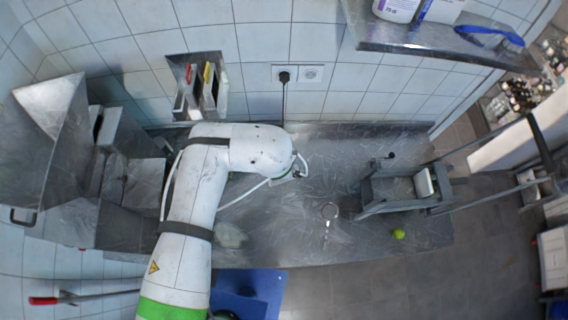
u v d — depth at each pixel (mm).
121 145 612
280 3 545
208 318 781
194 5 527
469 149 2120
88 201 498
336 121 1050
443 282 1600
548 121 1137
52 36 502
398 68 767
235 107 948
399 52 448
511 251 1679
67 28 497
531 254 1649
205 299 362
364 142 1103
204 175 448
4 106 381
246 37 639
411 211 972
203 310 351
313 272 1645
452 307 1507
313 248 903
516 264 1621
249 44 664
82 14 474
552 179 1445
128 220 623
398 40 432
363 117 1057
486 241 1732
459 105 963
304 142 1091
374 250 902
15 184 398
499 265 1632
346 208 973
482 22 510
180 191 431
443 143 2133
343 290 1592
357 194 999
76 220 475
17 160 414
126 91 793
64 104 459
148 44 618
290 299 1559
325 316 1511
